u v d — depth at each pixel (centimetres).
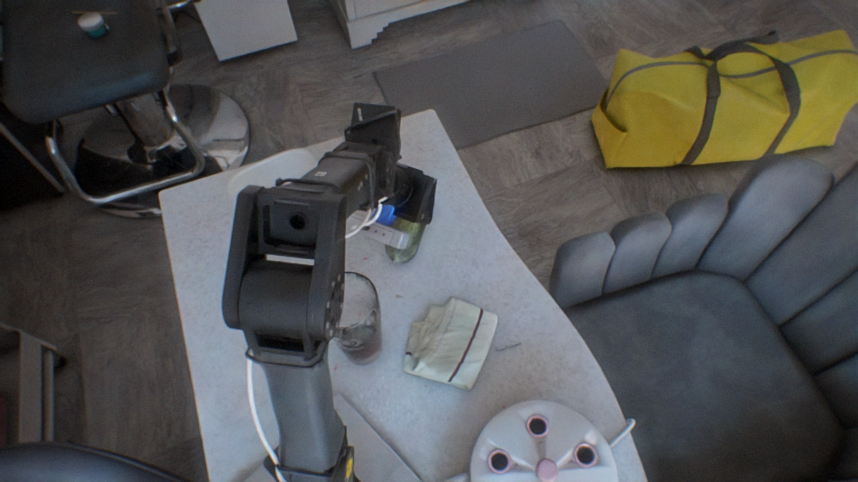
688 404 110.1
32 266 182.1
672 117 179.6
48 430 147.4
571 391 83.6
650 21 237.4
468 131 207.8
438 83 220.2
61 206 193.6
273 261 50.0
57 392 161.5
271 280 47.8
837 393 111.1
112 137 203.6
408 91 218.2
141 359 166.1
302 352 49.9
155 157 196.3
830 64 176.7
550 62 225.3
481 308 90.4
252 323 48.1
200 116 208.0
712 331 117.8
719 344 116.3
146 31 151.6
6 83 143.3
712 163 199.7
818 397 111.9
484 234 97.3
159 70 147.7
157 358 166.1
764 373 113.4
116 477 77.2
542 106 213.6
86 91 143.6
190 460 151.8
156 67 147.2
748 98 176.3
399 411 82.4
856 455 103.8
